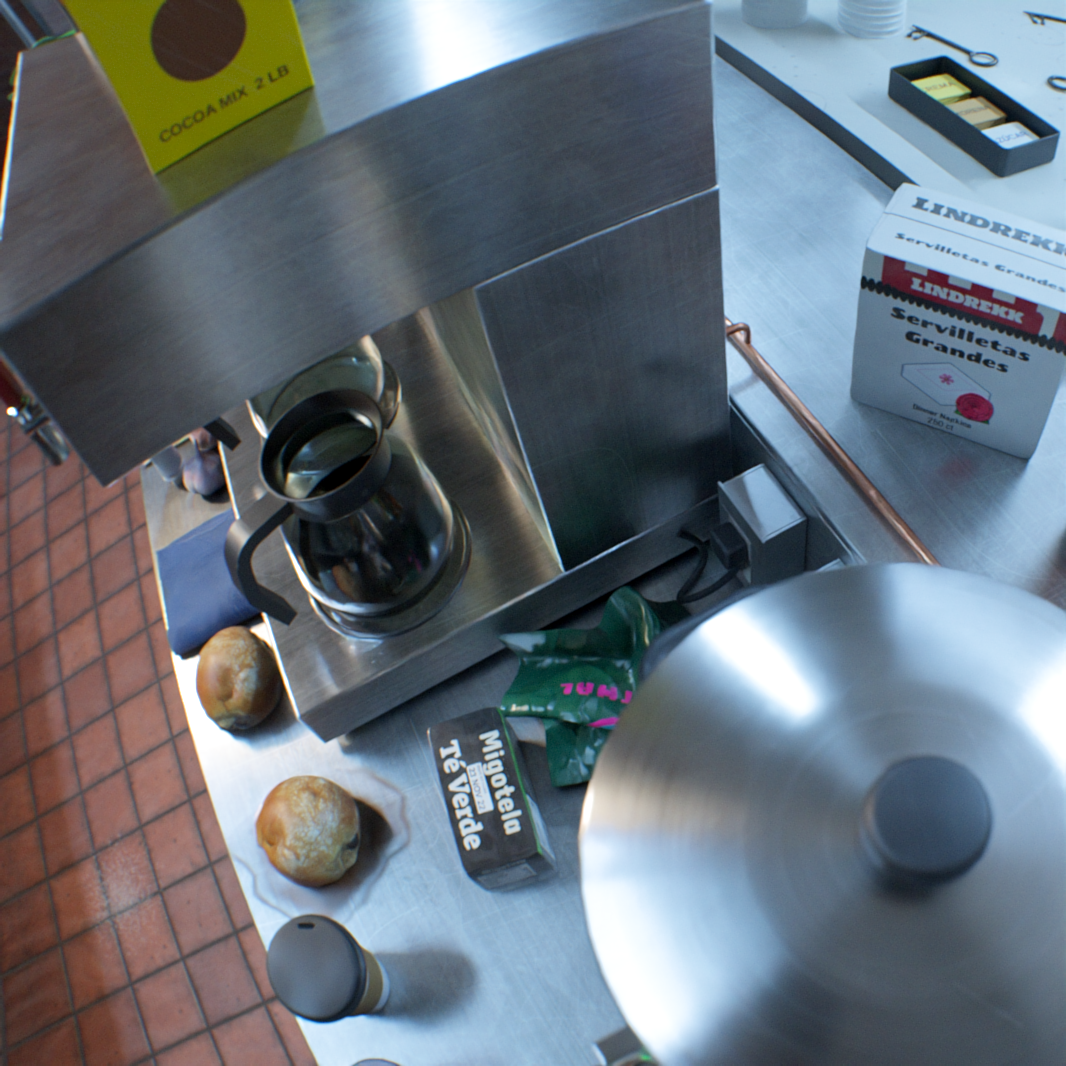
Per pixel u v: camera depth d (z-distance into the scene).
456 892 0.707
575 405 0.639
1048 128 0.915
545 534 0.770
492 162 0.454
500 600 0.771
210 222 0.371
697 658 0.346
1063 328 0.620
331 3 0.486
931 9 1.145
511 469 0.780
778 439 0.753
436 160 0.432
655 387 0.674
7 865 1.482
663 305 0.614
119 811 1.582
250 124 0.399
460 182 0.451
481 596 0.773
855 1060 0.263
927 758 0.285
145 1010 1.355
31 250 0.356
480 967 0.673
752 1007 0.273
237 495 0.830
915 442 0.753
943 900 0.286
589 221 0.524
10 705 1.692
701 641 0.351
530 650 0.790
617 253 0.556
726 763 0.316
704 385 0.704
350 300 0.464
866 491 0.714
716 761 0.317
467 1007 0.654
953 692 0.327
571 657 0.808
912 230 0.650
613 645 0.781
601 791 0.319
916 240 0.644
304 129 0.389
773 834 0.299
